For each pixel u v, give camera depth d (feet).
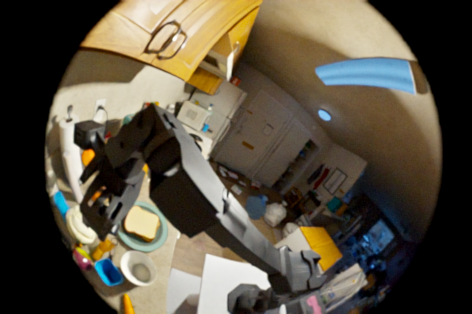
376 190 8.788
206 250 3.623
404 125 1.367
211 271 1.145
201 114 4.338
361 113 3.568
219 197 0.307
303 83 5.496
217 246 4.045
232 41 2.024
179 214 0.230
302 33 2.167
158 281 0.536
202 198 0.239
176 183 0.224
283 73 5.885
